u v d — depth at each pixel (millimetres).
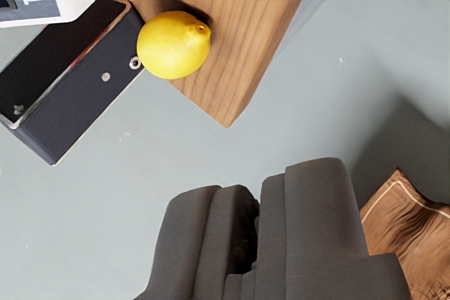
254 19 360
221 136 662
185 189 641
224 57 442
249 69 429
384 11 731
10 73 491
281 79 688
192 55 393
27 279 596
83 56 456
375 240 573
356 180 668
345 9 724
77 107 469
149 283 60
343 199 62
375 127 688
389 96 700
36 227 611
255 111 674
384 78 706
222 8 377
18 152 629
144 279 611
